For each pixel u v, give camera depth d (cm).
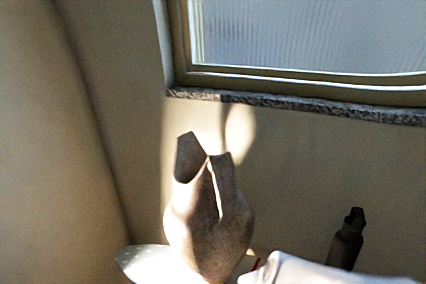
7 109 66.7
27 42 68.7
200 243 66.5
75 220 93.3
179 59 72.4
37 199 78.6
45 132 75.0
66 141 81.5
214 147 79.8
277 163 75.7
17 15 67.5
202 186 61.4
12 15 66.9
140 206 107.7
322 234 84.7
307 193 78.0
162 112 78.7
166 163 89.8
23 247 78.8
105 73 77.3
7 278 76.9
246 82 70.1
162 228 111.0
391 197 69.8
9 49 66.3
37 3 70.3
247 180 82.6
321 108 62.4
